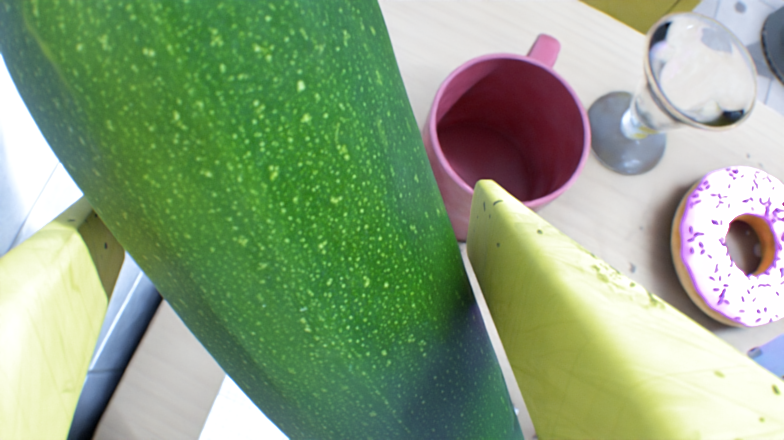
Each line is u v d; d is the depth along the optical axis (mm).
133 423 352
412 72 415
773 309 363
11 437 59
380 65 82
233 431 356
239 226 75
